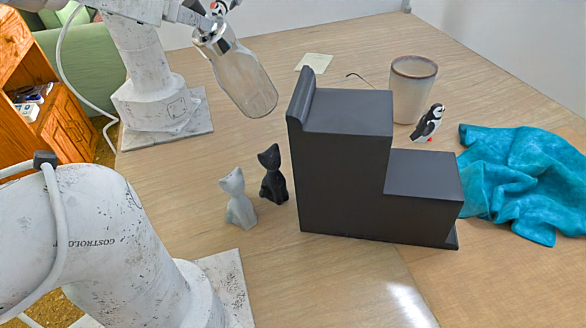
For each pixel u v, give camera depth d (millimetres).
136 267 247
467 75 820
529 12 731
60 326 1153
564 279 434
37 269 197
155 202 571
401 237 468
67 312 1187
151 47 611
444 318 406
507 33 796
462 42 940
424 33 1008
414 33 1012
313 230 501
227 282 449
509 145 598
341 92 403
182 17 343
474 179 511
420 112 672
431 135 641
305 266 470
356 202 431
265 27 1051
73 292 247
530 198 488
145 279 262
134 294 259
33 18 1725
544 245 469
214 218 539
